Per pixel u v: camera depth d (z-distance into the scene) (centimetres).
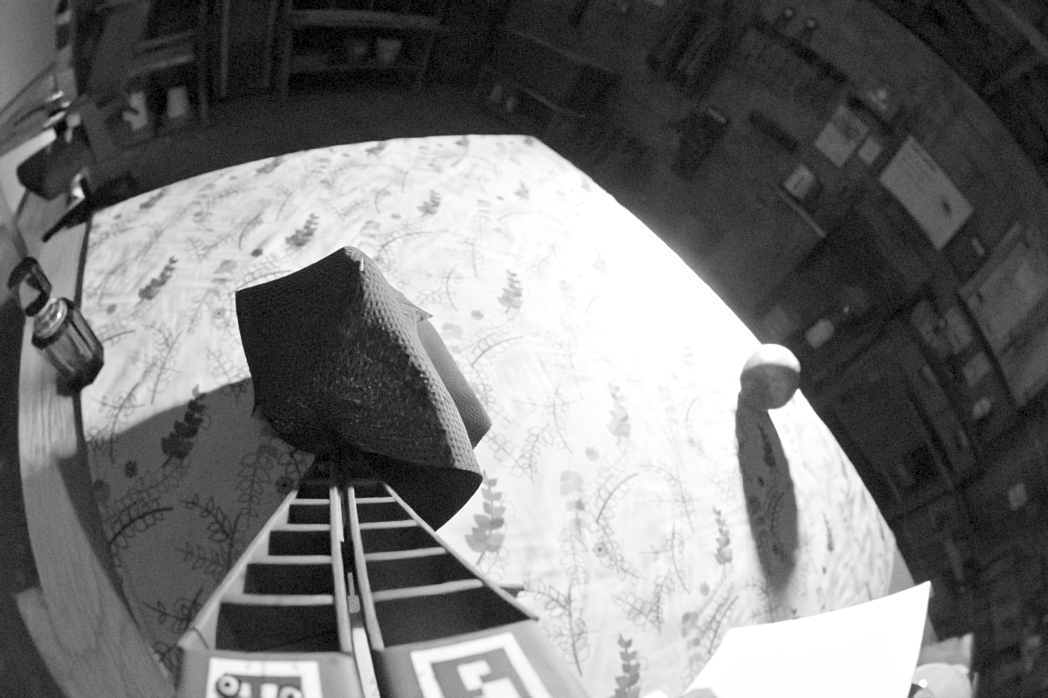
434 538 8.4
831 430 189.4
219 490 17.5
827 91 133.1
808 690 10.5
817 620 15.2
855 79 120.1
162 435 17.5
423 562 7.7
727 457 33.2
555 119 231.5
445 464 11.8
